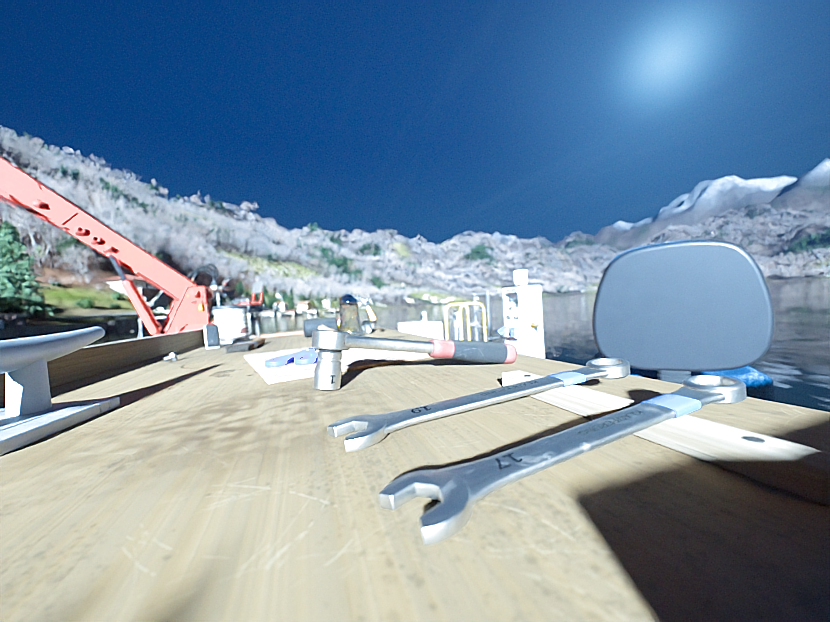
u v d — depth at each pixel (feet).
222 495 0.496
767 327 2.905
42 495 0.533
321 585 0.321
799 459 0.404
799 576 0.295
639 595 0.288
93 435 0.813
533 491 0.452
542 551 0.345
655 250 3.225
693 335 3.186
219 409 0.959
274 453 0.634
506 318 10.712
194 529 0.420
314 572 0.337
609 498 0.426
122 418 0.944
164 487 0.532
